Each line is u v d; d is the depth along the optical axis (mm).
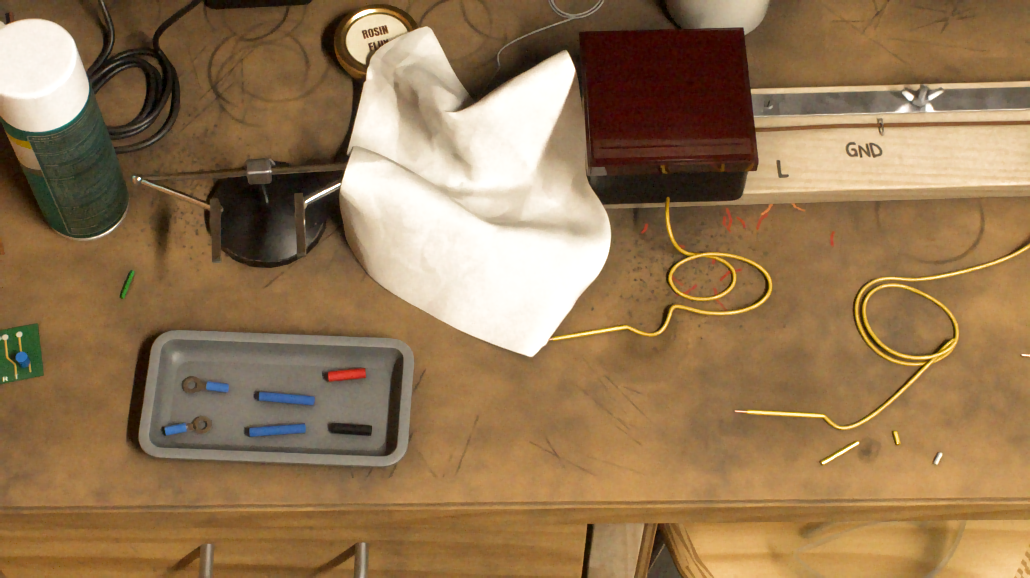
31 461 1229
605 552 1394
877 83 1374
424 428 1242
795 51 1387
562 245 1268
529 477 1227
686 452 1236
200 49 1382
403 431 1222
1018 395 1258
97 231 1295
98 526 1242
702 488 1224
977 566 1472
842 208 1324
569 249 1268
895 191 1315
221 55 1380
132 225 1312
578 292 1275
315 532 1297
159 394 1241
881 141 1328
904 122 1336
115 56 1373
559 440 1239
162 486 1221
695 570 1470
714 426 1245
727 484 1226
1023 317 1285
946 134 1332
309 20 1395
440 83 1321
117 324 1276
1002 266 1304
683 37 1300
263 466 1229
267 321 1278
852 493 1224
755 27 1388
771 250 1308
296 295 1288
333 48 1384
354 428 1230
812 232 1315
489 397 1253
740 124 1282
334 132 1350
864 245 1311
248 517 1231
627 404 1252
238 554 1336
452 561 1356
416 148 1336
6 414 1244
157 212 1317
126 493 1219
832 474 1230
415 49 1354
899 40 1392
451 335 1275
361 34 1367
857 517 1247
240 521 1238
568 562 1361
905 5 1407
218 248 1218
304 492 1220
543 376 1261
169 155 1339
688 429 1244
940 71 1380
